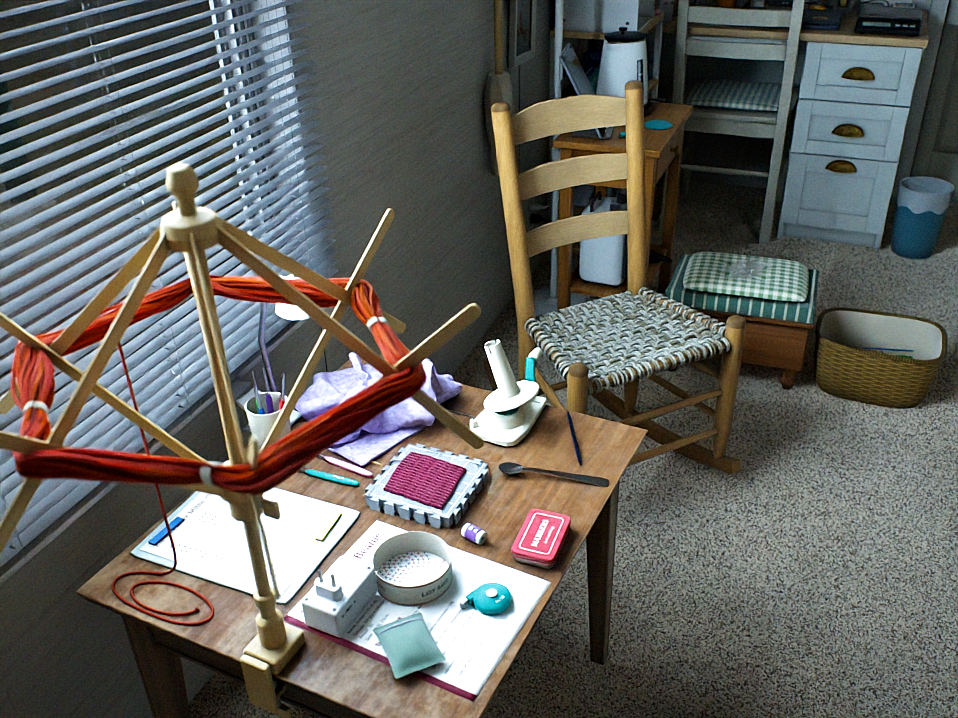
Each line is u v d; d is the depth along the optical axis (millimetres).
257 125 1556
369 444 1504
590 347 2058
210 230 837
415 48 2112
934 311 2953
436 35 2202
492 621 1179
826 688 1719
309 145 1768
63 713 1405
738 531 2093
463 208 2551
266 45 1664
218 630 1176
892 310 2969
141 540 1324
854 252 3351
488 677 1103
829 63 3112
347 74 1853
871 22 3047
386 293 2193
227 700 1724
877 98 3104
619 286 2784
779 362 2530
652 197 2547
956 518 2110
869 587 1934
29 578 1293
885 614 1873
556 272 2959
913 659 1770
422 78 2172
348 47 1839
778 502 2176
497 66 2479
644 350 2045
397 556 1285
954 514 2129
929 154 3654
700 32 3196
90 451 792
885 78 3072
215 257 1521
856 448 2343
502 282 2970
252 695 1136
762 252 3367
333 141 1848
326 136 1820
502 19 2576
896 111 3102
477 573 1253
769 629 1843
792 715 1671
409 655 1110
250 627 1179
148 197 1336
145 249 871
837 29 3096
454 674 1107
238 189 1543
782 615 1873
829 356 2485
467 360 2756
